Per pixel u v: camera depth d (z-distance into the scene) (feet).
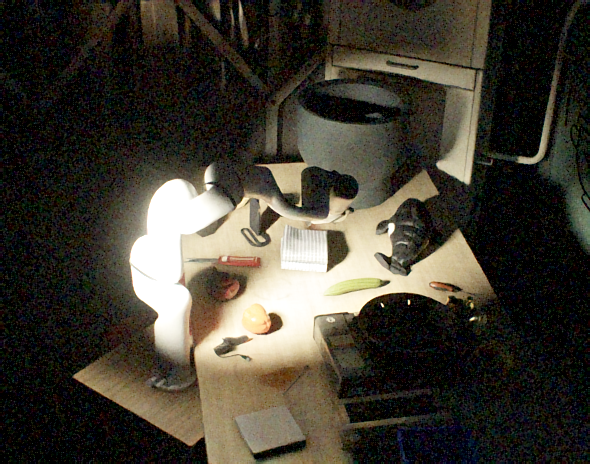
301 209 8.677
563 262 14.020
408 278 10.580
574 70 13.343
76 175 13.386
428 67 12.404
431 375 8.882
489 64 12.461
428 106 12.693
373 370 8.797
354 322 9.383
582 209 13.355
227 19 18.610
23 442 11.833
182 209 8.305
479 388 9.087
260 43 17.321
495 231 15.992
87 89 18.858
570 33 13.287
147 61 18.772
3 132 18.895
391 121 11.147
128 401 9.243
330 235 11.263
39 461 11.576
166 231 8.619
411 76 12.541
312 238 10.780
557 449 8.426
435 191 12.218
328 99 12.074
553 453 8.384
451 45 12.166
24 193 15.487
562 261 14.041
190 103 16.539
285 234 10.767
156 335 9.206
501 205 15.745
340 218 9.497
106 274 14.206
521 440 8.512
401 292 9.496
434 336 9.288
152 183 13.429
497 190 15.708
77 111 19.045
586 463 8.288
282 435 8.405
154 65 18.834
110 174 13.677
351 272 10.641
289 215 8.732
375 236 11.277
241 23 18.691
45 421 12.163
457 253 11.032
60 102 18.900
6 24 15.893
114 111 19.165
